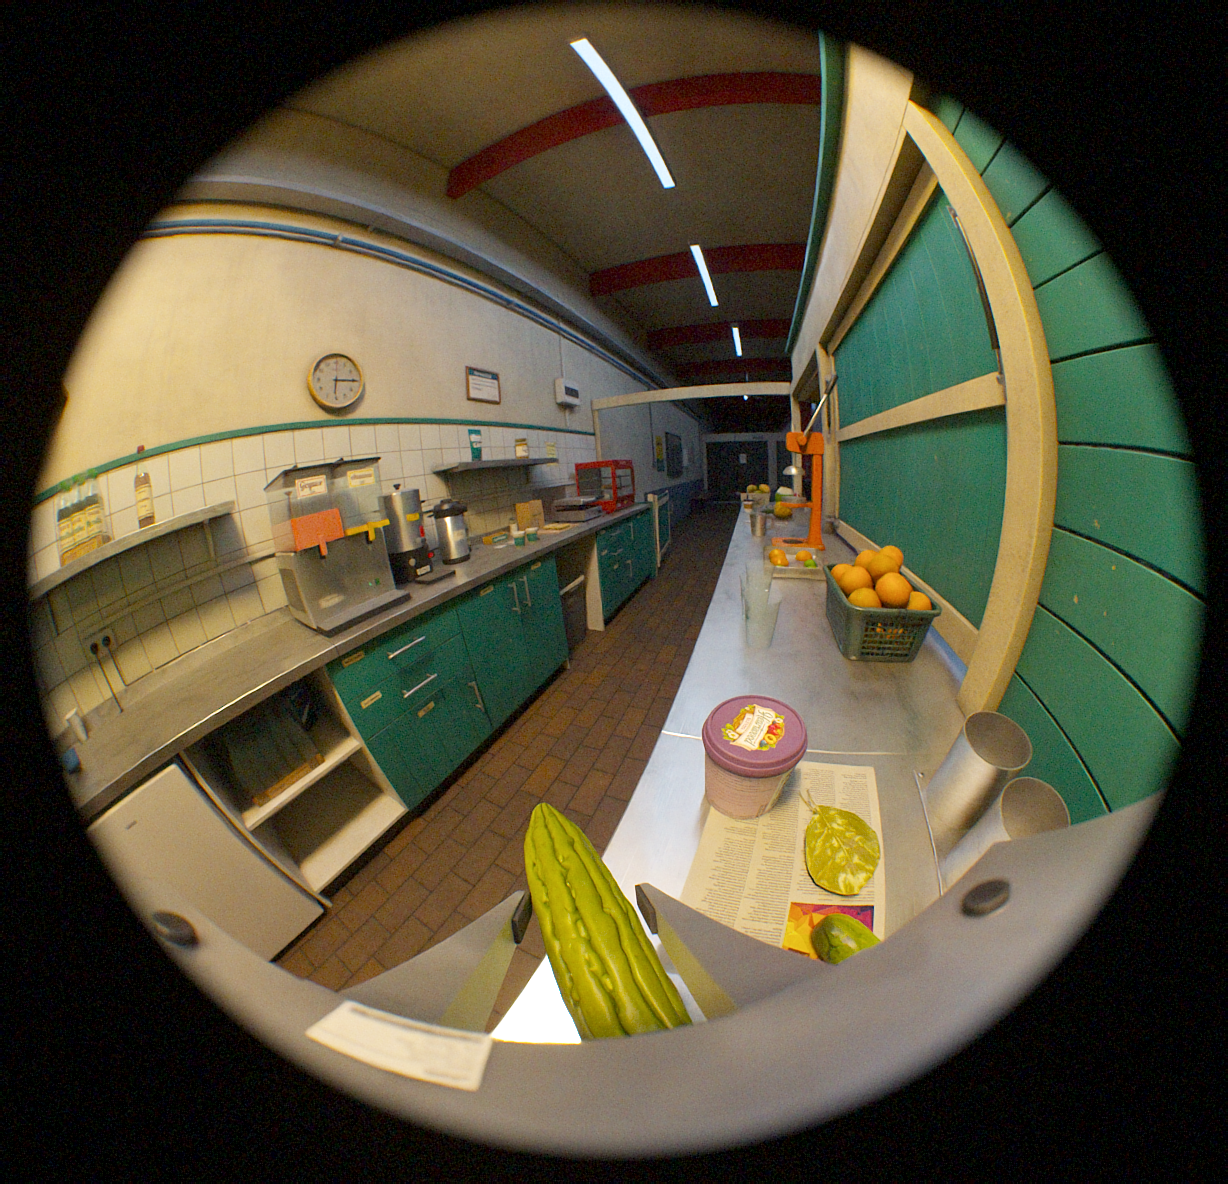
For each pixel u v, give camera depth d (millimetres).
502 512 2359
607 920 75
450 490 1874
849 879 187
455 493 1932
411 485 1623
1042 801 99
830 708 453
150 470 367
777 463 10017
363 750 929
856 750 360
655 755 422
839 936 125
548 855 105
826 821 260
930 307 385
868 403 949
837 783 319
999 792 154
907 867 180
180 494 519
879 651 528
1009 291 123
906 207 247
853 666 544
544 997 128
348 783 1081
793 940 156
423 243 1179
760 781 271
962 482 449
